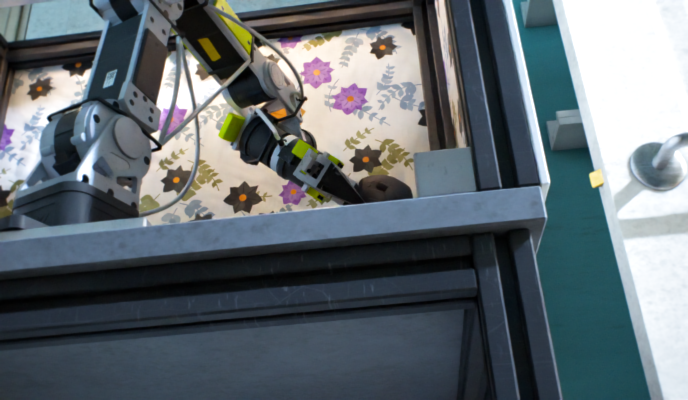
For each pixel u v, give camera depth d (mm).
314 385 814
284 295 453
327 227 460
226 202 1172
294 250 467
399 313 474
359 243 462
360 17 1279
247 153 1004
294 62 1288
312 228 461
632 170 828
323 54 1288
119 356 665
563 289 1204
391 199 894
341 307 456
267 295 455
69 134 643
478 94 493
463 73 502
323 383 807
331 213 465
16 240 484
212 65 964
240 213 1159
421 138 1183
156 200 1190
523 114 481
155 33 766
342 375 778
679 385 716
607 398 1116
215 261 470
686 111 866
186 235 470
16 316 469
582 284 1204
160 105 1280
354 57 1276
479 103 490
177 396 825
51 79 1338
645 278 769
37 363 671
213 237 467
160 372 725
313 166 882
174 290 473
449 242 456
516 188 457
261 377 766
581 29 929
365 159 1177
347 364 737
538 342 421
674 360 727
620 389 1121
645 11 936
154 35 755
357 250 461
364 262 457
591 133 872
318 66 1277
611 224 825
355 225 459
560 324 1177
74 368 693
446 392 887
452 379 825
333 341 660
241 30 943
